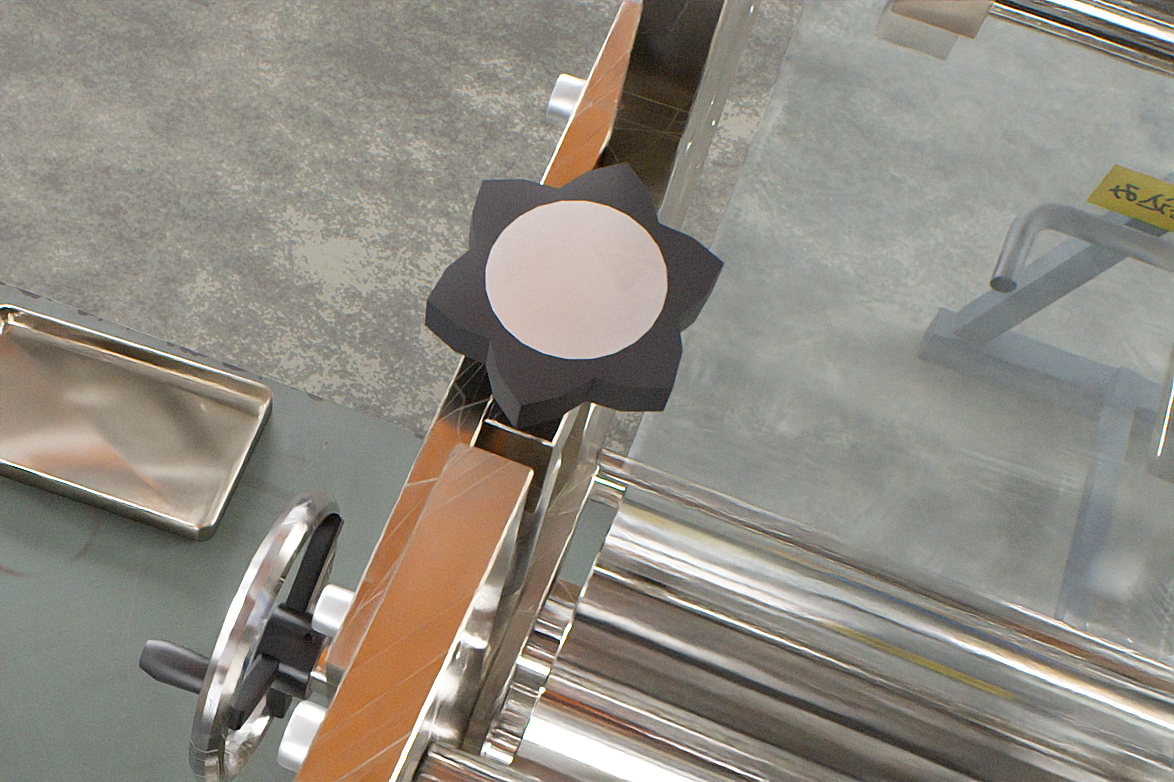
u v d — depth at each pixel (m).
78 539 1.180
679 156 0.410
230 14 2.256
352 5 2.260
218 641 0.713
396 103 2.180
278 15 2.254
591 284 0.373
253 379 1.236
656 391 0.368
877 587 0.566
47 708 1.125
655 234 0.374
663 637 0.544
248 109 2.179
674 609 0.546
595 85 0.417
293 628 0.766
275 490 1.195
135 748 1.111
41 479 1.178
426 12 2.252
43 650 1.143
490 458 0.352
